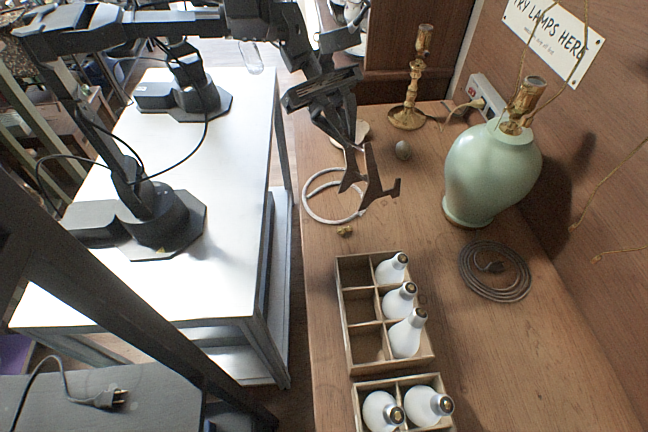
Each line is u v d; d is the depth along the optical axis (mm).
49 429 434
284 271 1406
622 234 527
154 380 477
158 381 476
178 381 476
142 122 1001
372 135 957
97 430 437
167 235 717
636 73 476
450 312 627
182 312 634
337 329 605
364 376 556
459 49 1026
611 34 508
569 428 510
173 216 705
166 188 723
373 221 761
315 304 634
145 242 714
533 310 631
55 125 1612
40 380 473
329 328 606
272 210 1539
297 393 1252
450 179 659
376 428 467
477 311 629
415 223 759
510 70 769
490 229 750
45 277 227
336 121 513
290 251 1487
